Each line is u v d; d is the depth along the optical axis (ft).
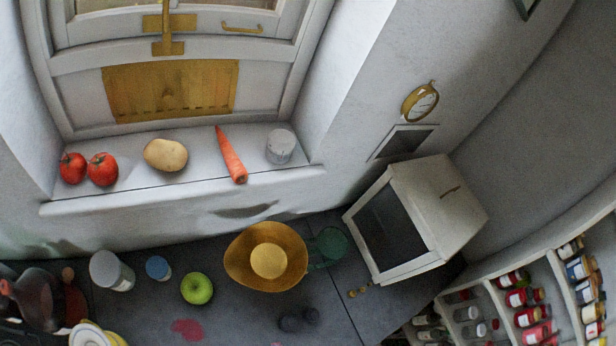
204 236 2.073
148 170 1.205
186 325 1.492
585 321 0.859
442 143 2.752
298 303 2.036
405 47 1.113
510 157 2.493
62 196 0.800
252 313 1.815
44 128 0.696
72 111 0.897
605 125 1.200
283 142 1.513
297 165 1.698
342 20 1.185
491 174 2.778
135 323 1.269
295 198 2.184
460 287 2.427
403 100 1.547
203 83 1.320
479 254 2.965
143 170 1.188
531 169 2.223
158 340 1.278
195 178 1.317
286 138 1.547
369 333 2.023
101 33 0.731
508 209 2.552
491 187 2.790
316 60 1.486
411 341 3.166
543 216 2.064
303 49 1.429
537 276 2.040
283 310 1.939
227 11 1.057
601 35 0.939
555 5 1.110
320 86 1.484
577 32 1.250
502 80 1.984
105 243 1.379
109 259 1.217
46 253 0.997
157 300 1.516
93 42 0.747
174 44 0.989
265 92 1.653
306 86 1.650
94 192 0.943
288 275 1.748
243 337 1.630
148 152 1.120
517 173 2.414
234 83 1.436
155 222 1.485
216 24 1.091
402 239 2.059
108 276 1.134
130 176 1.123
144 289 1.517
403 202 1.993
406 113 1.566
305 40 1.375
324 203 2.660
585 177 1.516
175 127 1.468
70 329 0.712
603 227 1.222
